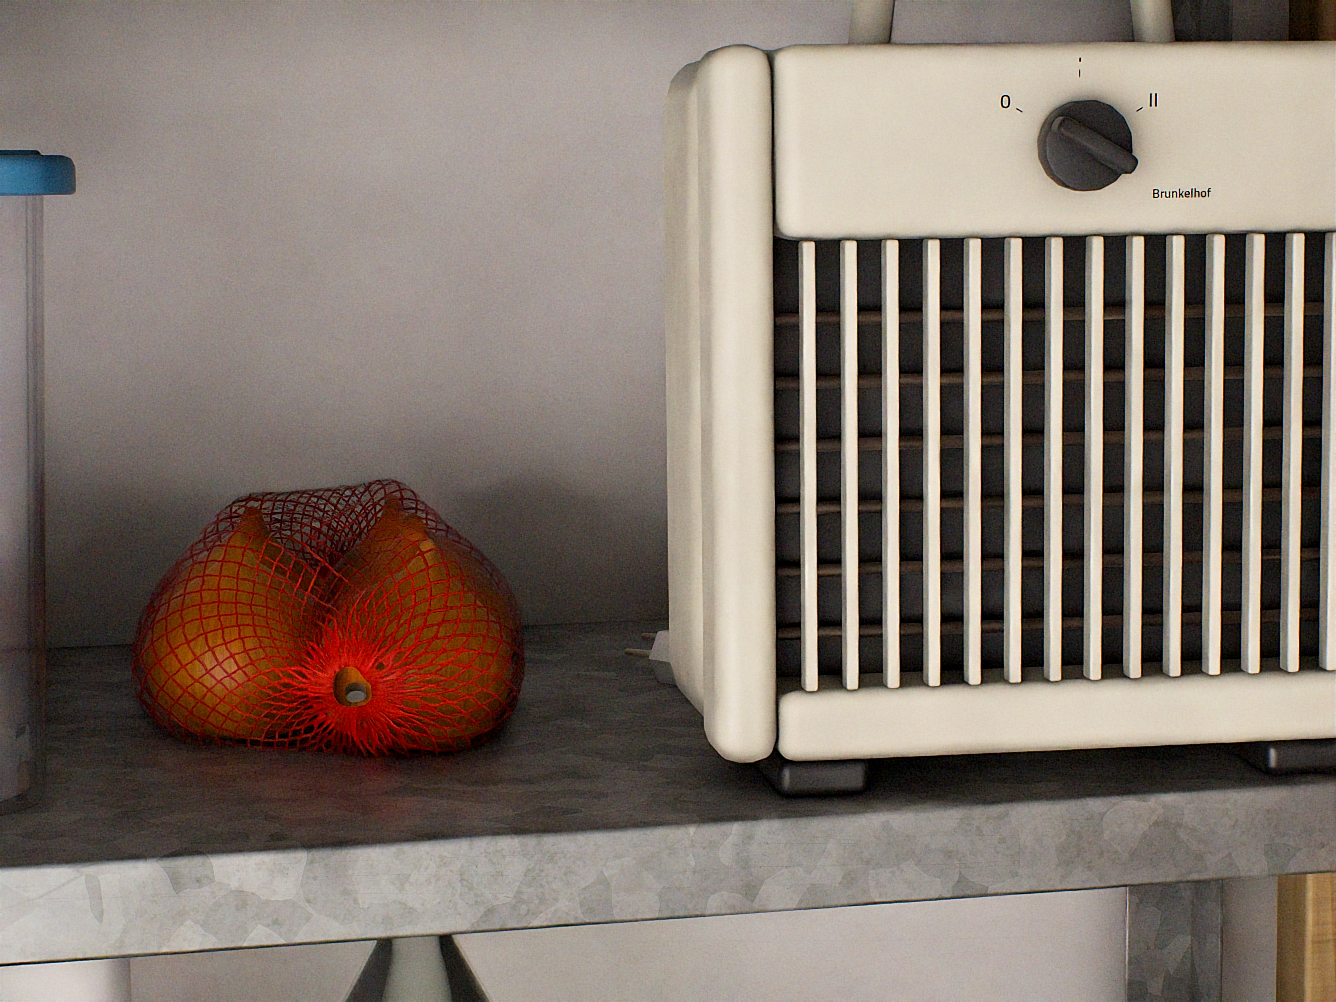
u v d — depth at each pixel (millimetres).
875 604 930
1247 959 1379
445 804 908
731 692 898
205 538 1101
